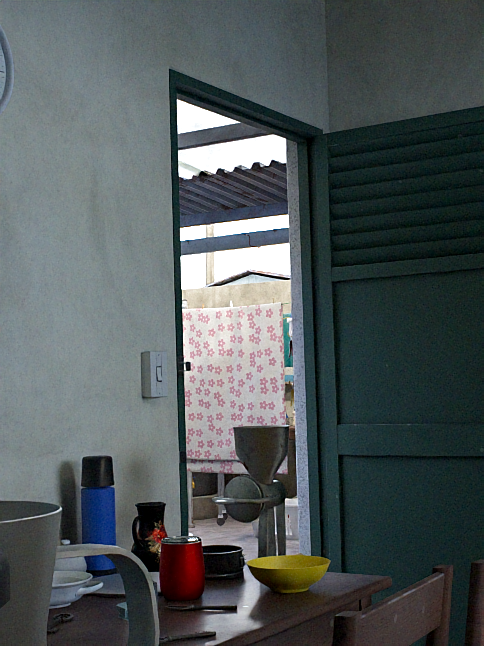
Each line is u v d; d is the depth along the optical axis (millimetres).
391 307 3479
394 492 3451
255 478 2435
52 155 2517
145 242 2807
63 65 2569
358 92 3699
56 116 2537
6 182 2382
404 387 3444
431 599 1572
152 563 2440
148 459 2764
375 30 3673
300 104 3581
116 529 2638
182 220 5975
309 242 3675
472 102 3483
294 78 3556
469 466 3314
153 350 2810
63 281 2525
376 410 3496
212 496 9743
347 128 3717
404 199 3458
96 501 2402
